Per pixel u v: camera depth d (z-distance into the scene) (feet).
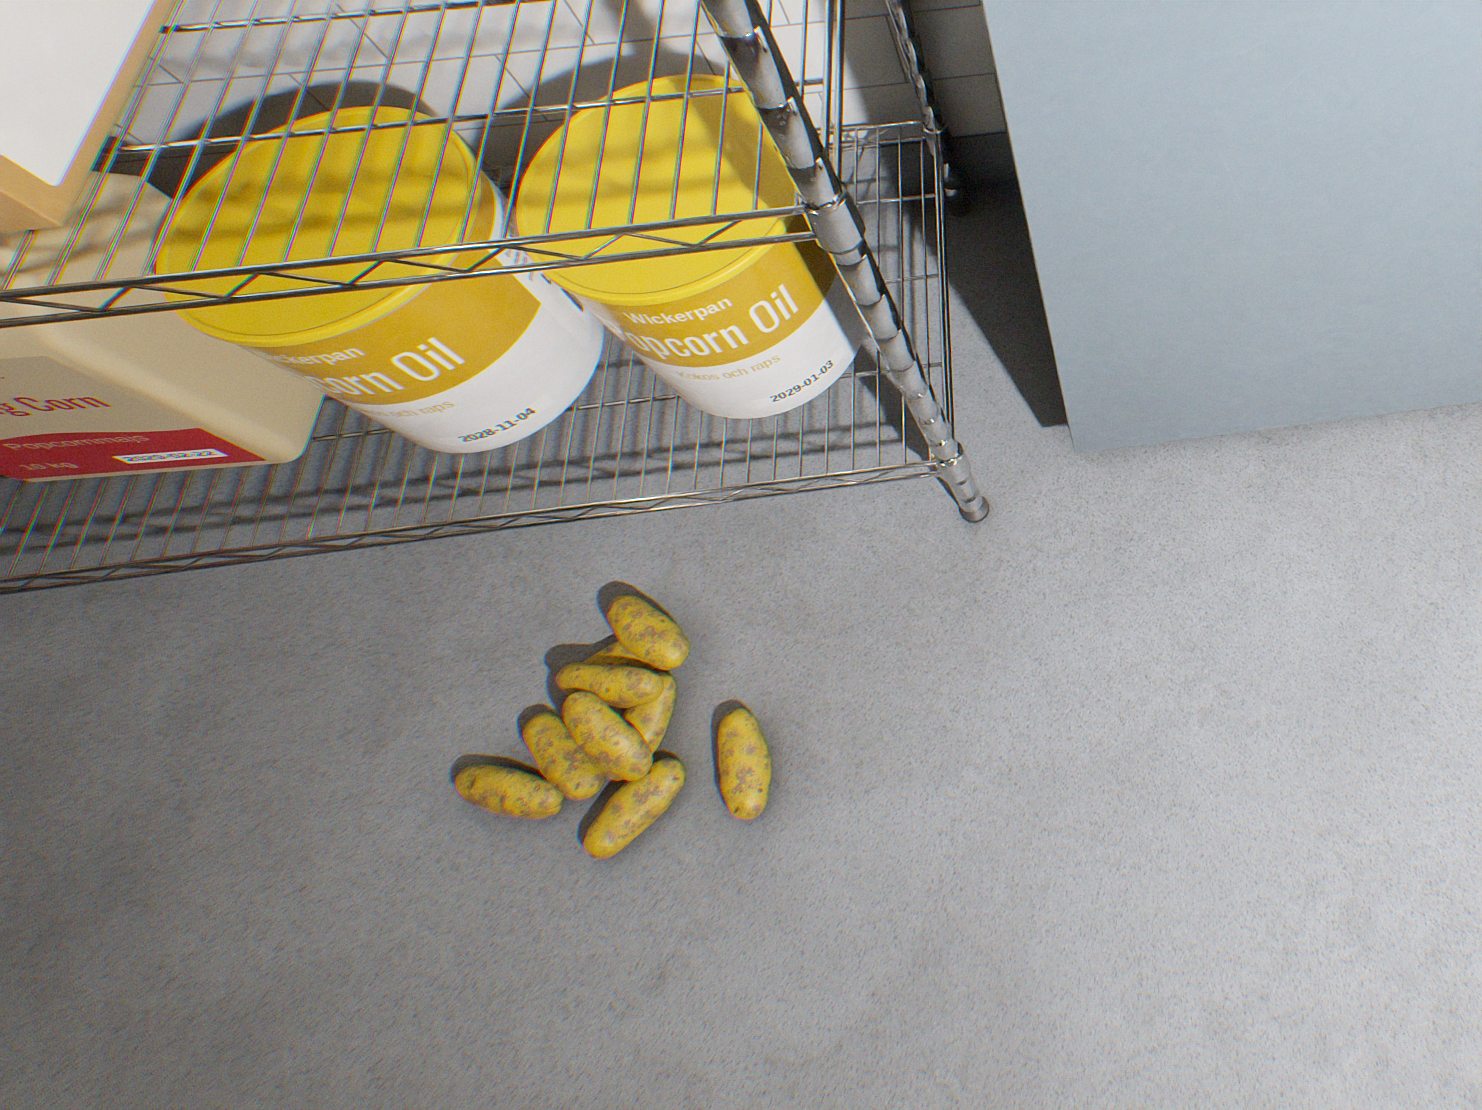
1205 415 3.249
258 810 3.186
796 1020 2.901
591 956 2.983
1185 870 3.079
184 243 2.643
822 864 3.095
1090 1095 2.810
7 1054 2.886
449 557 3.575
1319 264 2.550
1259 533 3.597
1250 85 1.951
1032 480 3.702
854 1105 2.805
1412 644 3.404
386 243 2.640
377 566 3.562
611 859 3.106
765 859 3.103
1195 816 3.153
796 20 3.449
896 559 3.561
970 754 3.246
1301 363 3.019
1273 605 3.473
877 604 3.484
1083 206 2.212
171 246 2.638
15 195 1.922
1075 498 3.667
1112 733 3.274
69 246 1.984
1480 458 3.728
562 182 2.733
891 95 3.814
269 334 2.508
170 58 3.263
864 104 3.836
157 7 2.255
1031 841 3.122
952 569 3.542
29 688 3.374
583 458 3.756
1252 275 2.553
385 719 3.312
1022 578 3.525
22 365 2.555
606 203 2.698
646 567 3.552
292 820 3.171
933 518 3.634
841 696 3.336
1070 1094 2.812
